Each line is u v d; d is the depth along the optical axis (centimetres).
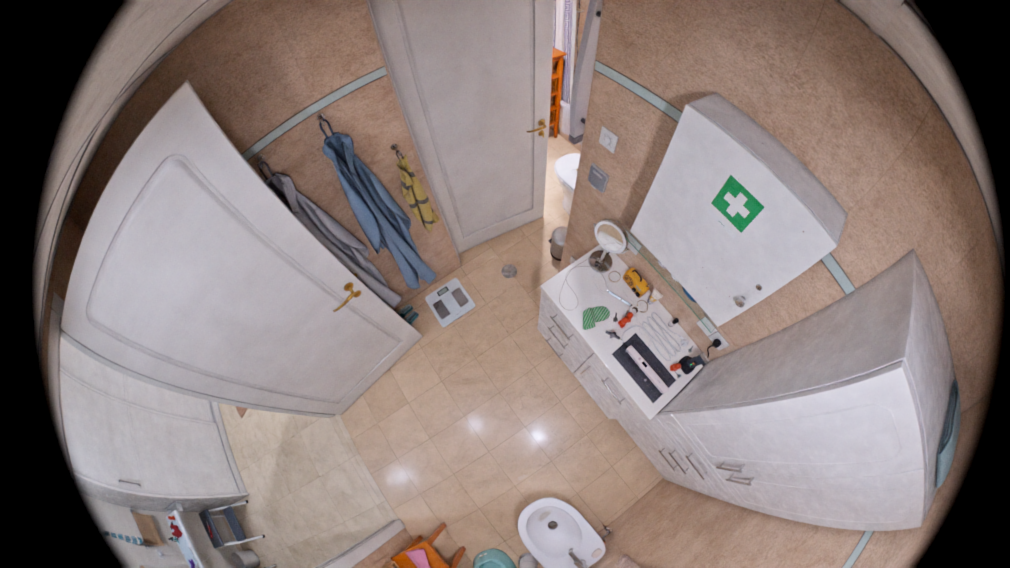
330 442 187.0
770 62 41.6
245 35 47.0
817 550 35.2
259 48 54.4
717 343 112.7
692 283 90.3
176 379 65.8
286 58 64.3
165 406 122.5
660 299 140.1
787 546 48.2
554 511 147.1
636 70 76.4
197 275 62.1
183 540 62.4
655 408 120.6
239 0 35.2
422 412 198.5
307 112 85.5
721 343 113.0
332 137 94.4
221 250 66.5
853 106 29.4
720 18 43.9
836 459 36.0
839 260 51.2
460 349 217.2
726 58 50.7
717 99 58.0
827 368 41.2
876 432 24.9
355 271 148.2
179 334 62.6
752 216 57.8
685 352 130.2
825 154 42.7
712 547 78.7
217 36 39.2
